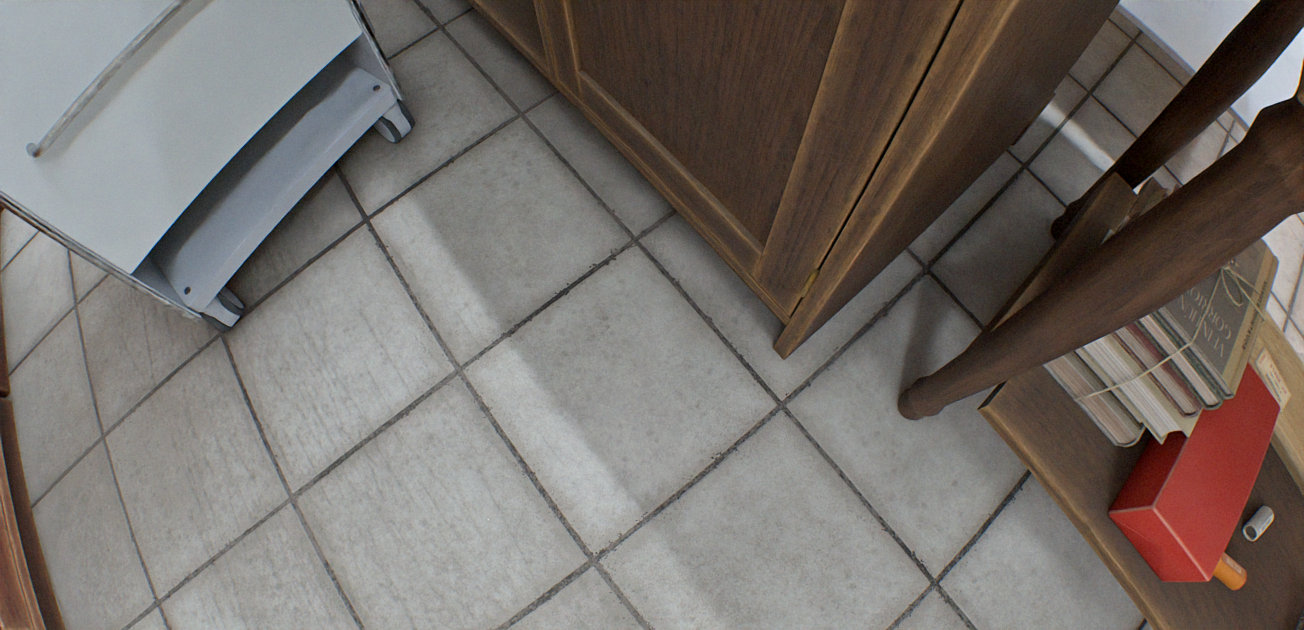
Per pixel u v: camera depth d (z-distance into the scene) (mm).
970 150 450
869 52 286
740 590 587
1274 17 308
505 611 588
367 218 794
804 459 639
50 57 340
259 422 682
